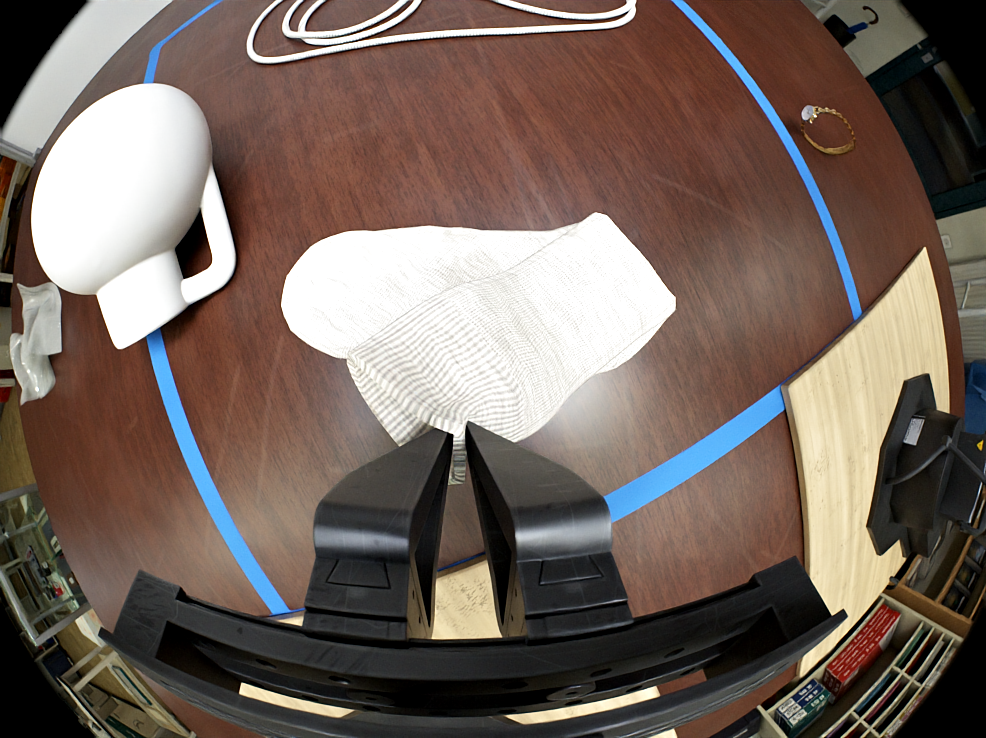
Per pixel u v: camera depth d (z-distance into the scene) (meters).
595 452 0.220
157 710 0.790
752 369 0.224
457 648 0.054
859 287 0.229
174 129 0.117
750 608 0.052
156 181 0.119
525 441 0.218
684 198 0.220
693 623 0.053
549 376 0.173
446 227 0.210
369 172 0.211
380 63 0.209
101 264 0.113
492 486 0.089
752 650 0.052
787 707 0.670
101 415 0.203
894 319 0.220
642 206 0.219
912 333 0.222
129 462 0.206
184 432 0.208
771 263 0.223
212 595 0.211
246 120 0.206
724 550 0.226
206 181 0.167
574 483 0.082
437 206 0.214
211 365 0.209
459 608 0.206
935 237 0.241
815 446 0.215
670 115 0.218
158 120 0.104
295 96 0.207
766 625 0.051
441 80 0.212
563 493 0.077
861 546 0.223
